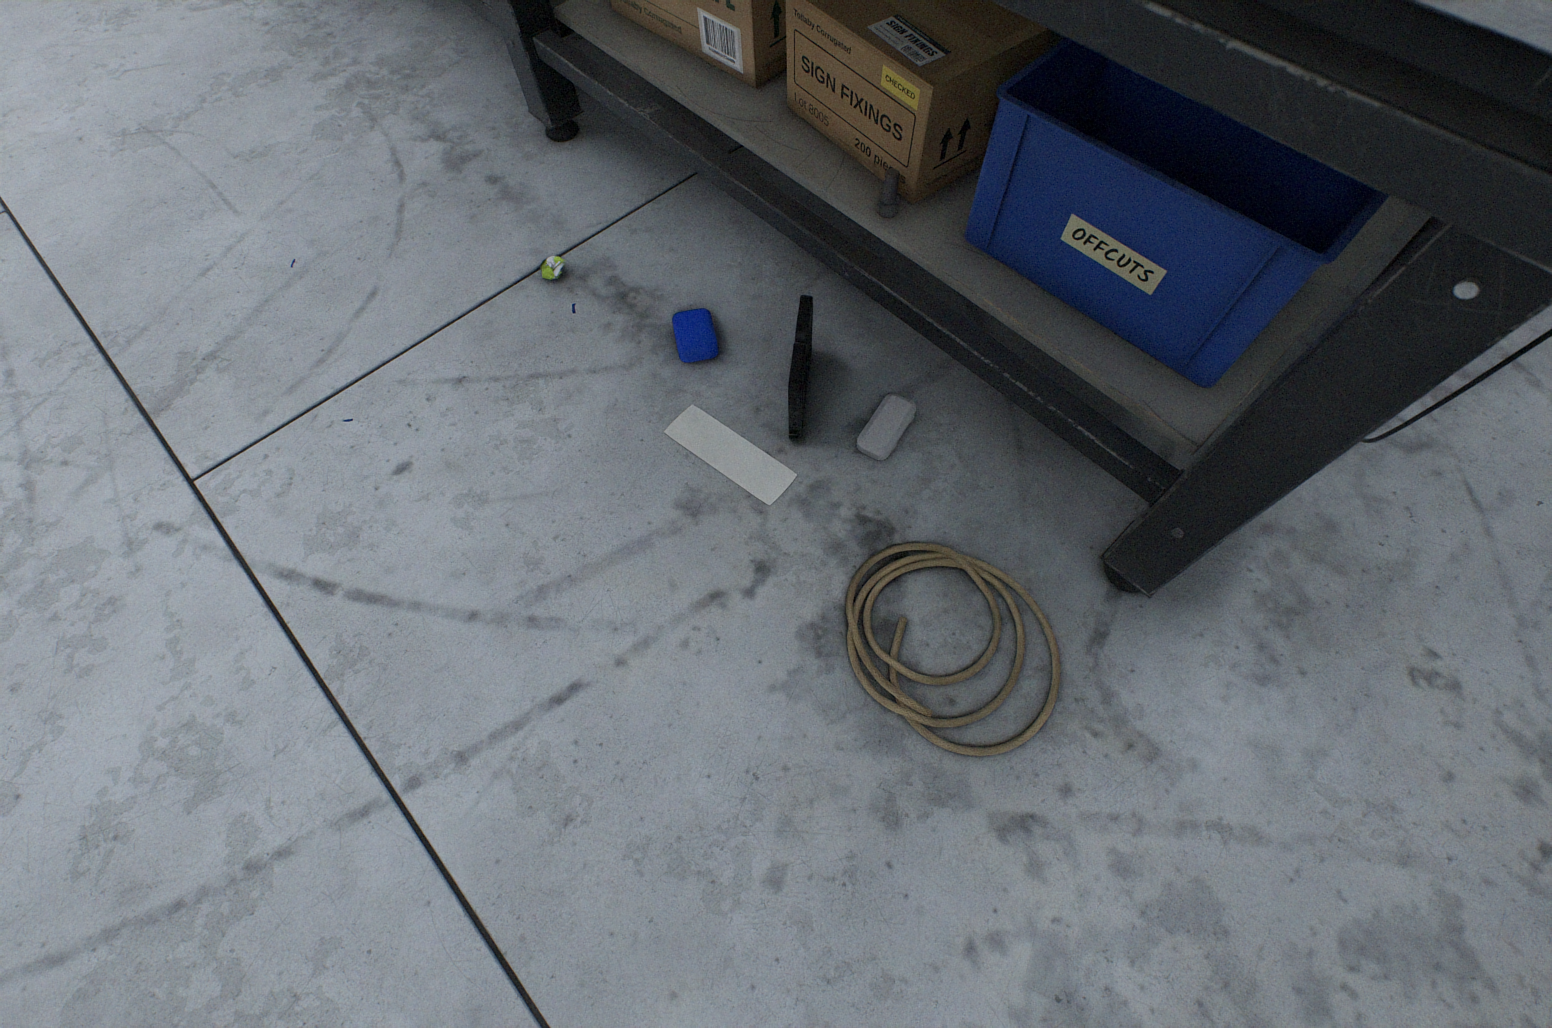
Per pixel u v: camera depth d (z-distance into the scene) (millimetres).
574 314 1243
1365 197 855
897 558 1023
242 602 995
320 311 1251
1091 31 418
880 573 1001
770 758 894
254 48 1628
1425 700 923
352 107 1526
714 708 924
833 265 1032
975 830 853
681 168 1425
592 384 1171
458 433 1128
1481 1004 771
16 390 1171
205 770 890
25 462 1106
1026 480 1082
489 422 1137
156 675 947
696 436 1120
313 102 1534
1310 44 363
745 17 1066
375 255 1315
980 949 795
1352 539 1032
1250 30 370
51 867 841
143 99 1538
